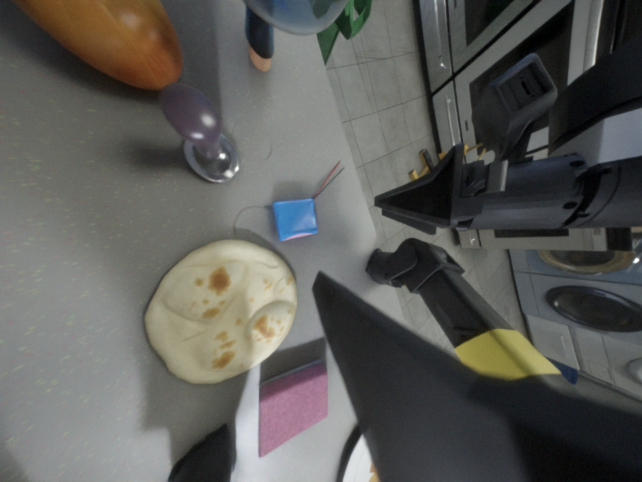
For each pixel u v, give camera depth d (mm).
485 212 167
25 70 183
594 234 1363
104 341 200
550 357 2919
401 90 1636
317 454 318
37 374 187
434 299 229
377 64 1499
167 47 183
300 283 295
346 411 345
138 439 215
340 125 324
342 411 340
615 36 1117
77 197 190
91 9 155
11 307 180
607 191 140
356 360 60
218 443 234
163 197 215
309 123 296
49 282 186
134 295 207
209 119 156
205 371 228
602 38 1130
